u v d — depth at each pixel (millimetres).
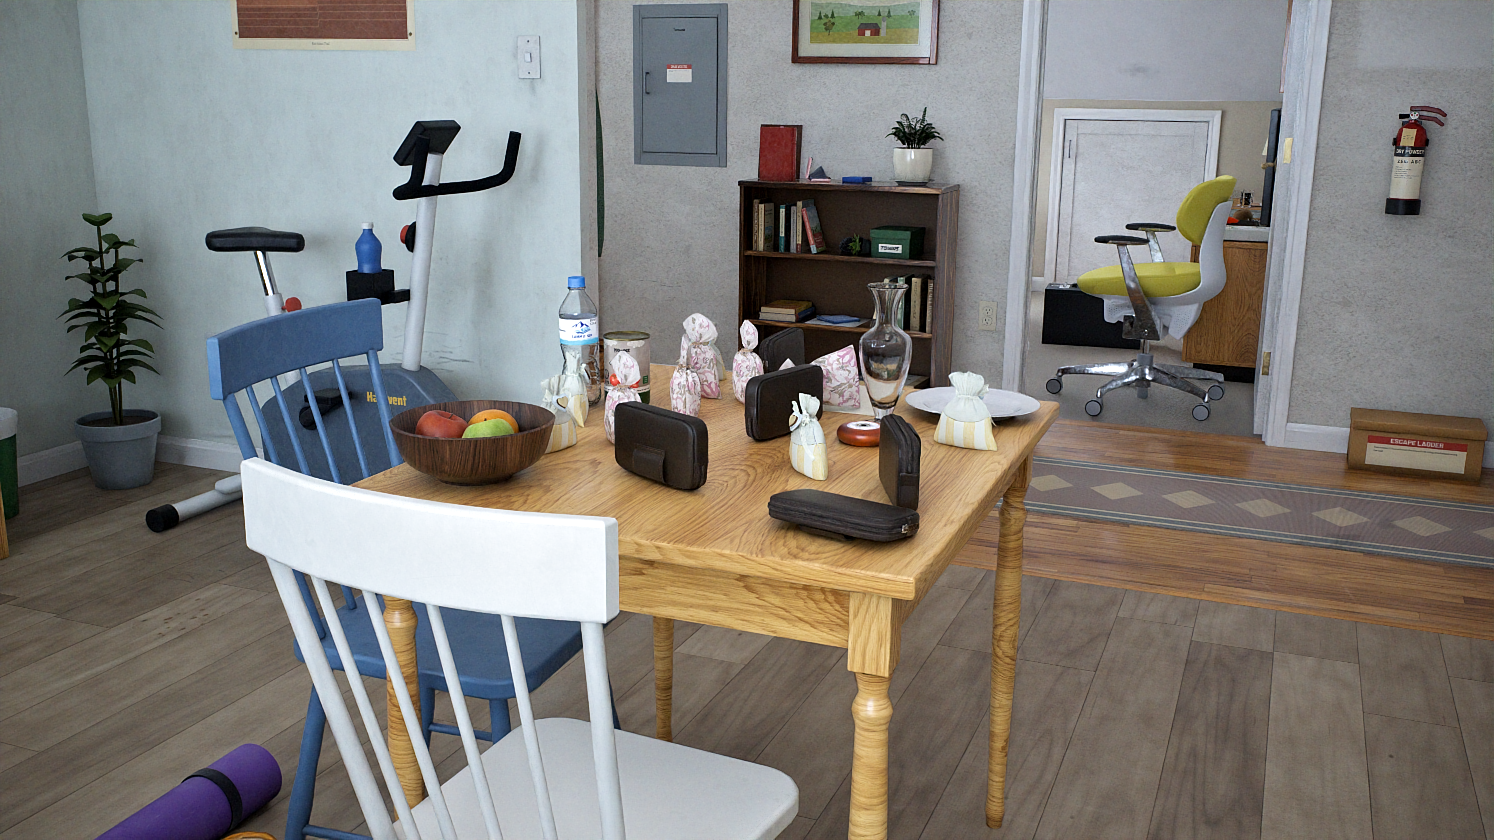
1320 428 4845
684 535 1529
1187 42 7688
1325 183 4676
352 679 1287
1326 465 4666
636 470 1739
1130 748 2636
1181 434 5057
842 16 5175
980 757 2594
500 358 3971
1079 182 8460
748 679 2925
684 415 1693
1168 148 8219
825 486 1724
